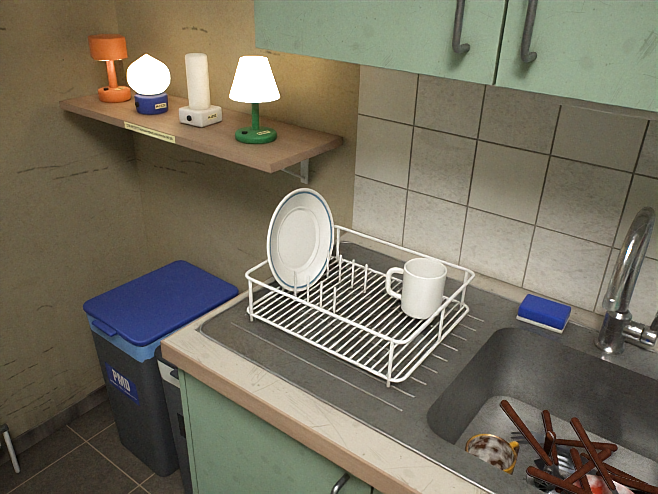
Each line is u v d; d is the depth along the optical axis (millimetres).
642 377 1018
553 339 1103
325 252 1239
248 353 1041
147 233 2129
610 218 1098
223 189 1773
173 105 1642
